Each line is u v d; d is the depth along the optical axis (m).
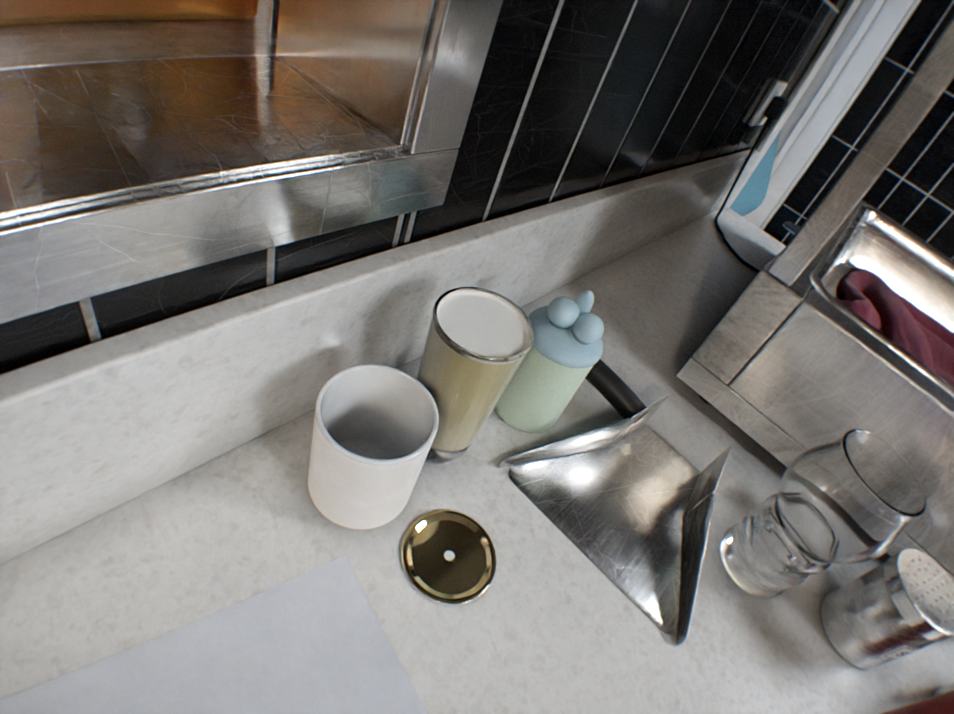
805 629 0.391
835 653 0.381
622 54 0.429
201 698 0.255
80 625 0.260
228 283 0.292
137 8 0.372
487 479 0.414
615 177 0.597
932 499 0.409
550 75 0.378
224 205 0.242
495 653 0.319
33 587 0.264
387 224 0.361
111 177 0.212
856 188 0.380
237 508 0.337
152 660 0.260
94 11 0.346
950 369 0.641
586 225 0.569
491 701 0.297
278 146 0.271
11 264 0.185
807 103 1.705
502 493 0.408
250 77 0.327
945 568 0.417
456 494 0.396
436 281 0.417
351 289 0.343
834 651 0.382
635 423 0.473
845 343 0.423
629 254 0.770
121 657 0.256
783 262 0.440
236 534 0.325
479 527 0.378
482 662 0.313
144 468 0.307
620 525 0.416
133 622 0.270
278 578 0.314
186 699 0.252
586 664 0.329
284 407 0.378
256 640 0.284
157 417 0.288
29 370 0.224
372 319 0.386
